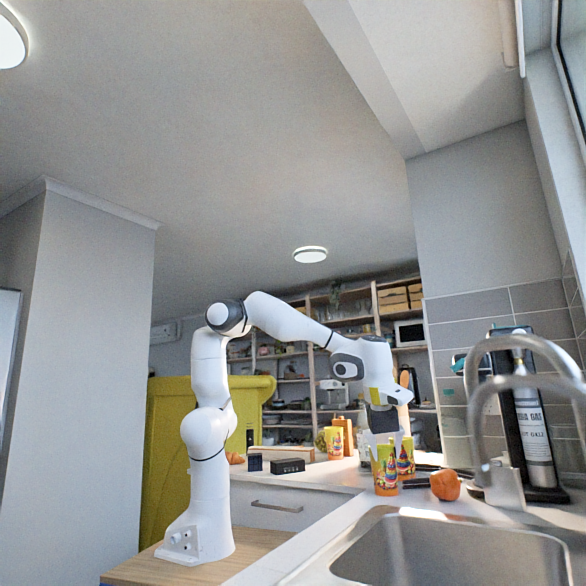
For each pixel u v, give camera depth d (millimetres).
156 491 2518
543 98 1077
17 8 1241
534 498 934
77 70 1488
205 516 1021
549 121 1056
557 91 1060
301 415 4849
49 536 1927
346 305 4803
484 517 850
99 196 2439
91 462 2164
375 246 3562
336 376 1045
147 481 2545
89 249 2383
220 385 1134
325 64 1514
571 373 475
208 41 1391
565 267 1141
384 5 1006
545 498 925
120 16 1283
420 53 1159
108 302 2427
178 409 2597
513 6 935
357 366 1015
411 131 1520
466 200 1534
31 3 1227
